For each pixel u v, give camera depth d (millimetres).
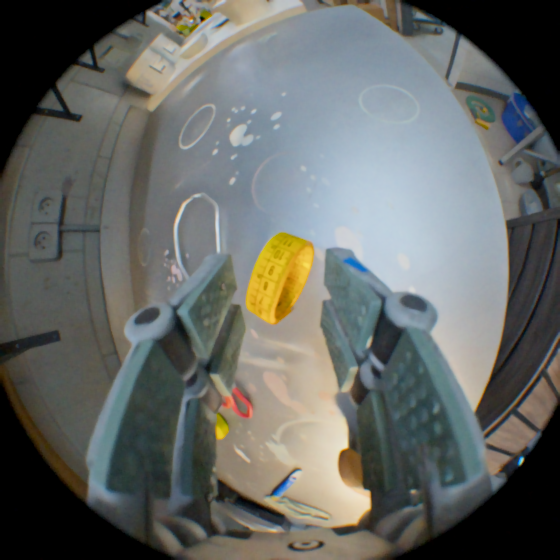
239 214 171
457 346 96
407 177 104
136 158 303
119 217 292
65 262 182
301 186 142
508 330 132
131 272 328
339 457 110
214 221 187
